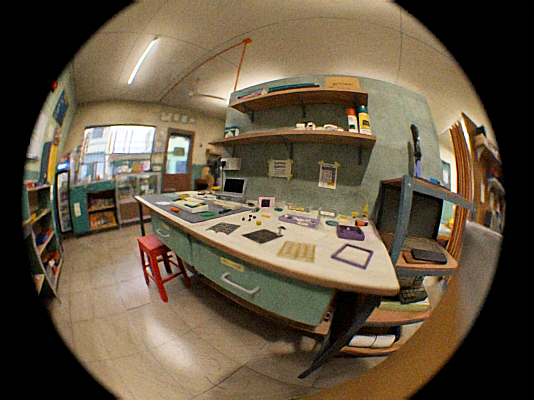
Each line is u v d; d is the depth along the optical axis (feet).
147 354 0.874
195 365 1.191
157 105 7.664
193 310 2.748
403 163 1.820
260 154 3.402
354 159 2.388
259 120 3.302
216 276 1.394
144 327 1.568
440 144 4.228
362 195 2.396
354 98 1.860
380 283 0.641
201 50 3.363
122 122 5.597
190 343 1.732
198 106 10.081
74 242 2.210
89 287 1.256
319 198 2.849
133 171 6.692
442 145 4.048
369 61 2.616
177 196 3.452
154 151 8.698
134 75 2.968
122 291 2.227
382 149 2.038
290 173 3.090
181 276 3.985
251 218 2.058
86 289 1.063
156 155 9.128
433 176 1.370
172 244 1.866
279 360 1.623
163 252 2.920
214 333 2.203
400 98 1.426
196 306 2.915
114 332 0.763
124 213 6.396
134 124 6.672
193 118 11.057
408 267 0.936
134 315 1.727
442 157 4.420
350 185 2.501
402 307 1.024
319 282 0.821
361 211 2.434
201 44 2.900
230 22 1.773
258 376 1.201
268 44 3.431
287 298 0.997
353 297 2.530
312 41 2.773
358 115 1.931
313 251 1.159
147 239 2.970
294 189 3.094
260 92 2.662
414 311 0.819
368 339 1.225
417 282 1.382
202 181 12.219
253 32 2.576
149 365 0.608
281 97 2.509
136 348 0.832
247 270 1.159
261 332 2.411
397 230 1.046
